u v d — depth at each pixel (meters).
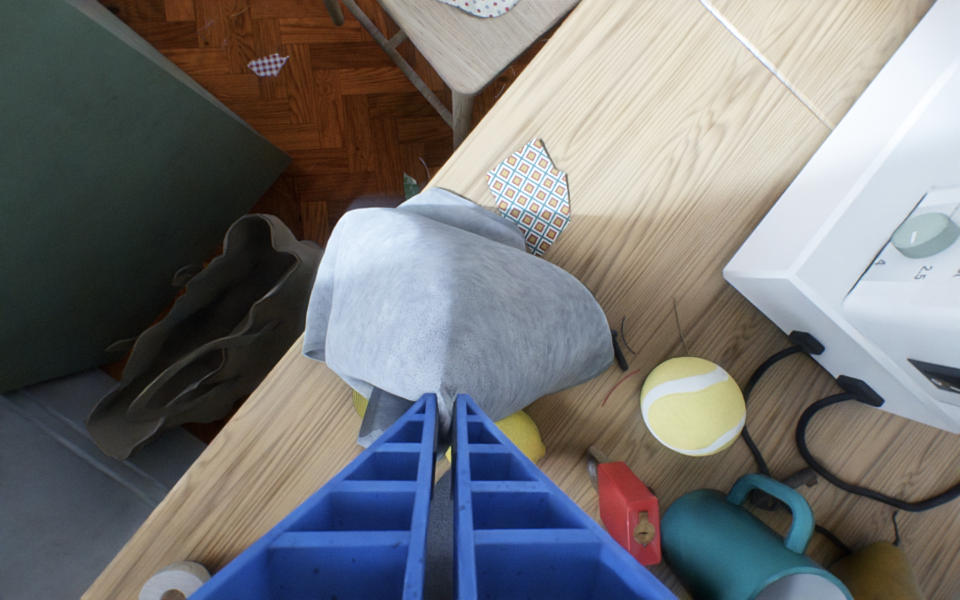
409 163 1.036
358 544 0.079
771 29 0.331
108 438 0.672
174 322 0.739
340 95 1.013
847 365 0.305
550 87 0.314
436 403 0.132
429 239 0.236
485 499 0.096
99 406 0.662
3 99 0.427
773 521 0.347
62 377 0.888
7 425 0.748
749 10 0.328
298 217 1.013
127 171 0.620
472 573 0.075
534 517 0.099
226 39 0.982
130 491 0.802
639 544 0.236
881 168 0.263
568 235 0.320
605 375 0.327
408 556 0.077
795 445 0.346
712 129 0.329
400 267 0.212
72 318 0.742
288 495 0.305
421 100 1.034
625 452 0.331
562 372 0.242
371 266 0.234
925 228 0.234
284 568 0.079
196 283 0.703
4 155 0.464
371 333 0.187
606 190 0.322
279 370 0.301
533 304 0.216
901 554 0.327
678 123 0.326
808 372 0.345
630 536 0.235
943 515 0.364
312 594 0.081
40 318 0.678
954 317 0.205
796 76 0.335
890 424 0.355
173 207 0.763
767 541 0.269
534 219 0.315
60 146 0.510
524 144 0.314
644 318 0.329
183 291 0.992
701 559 0.282
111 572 0.294
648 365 0.330
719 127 0.329
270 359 0.889
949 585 0.367
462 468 0.102
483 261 0.223
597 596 0.087
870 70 0.341
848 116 0.326
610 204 0.322
